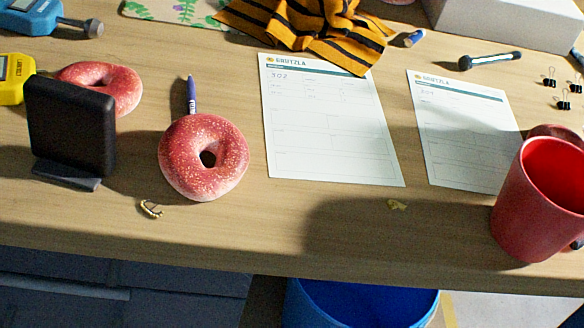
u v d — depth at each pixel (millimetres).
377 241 538
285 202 547
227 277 594
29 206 476
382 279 542
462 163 646
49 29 634
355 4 797
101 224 481
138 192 514
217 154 547
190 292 614
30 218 468
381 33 792
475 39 864
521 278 554
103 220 484
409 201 585
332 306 1267
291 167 580
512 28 854
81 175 505
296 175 574
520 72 827
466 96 745
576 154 557
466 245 560
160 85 623
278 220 529
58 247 489
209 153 569
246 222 519
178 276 590
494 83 787
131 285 601
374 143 635
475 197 612
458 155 655
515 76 815
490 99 754
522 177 508
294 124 627
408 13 871
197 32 709
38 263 567
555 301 1707
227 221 515
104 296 534
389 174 605
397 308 1192
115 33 671
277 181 563
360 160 610
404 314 1151
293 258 510
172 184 512
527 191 504
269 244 508
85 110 453
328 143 618
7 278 516
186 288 607
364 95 693
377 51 759
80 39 649
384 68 746
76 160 498
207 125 543
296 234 523
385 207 572
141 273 584
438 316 1314
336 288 1303
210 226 507
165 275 588
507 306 1653
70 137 479
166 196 519
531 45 880
